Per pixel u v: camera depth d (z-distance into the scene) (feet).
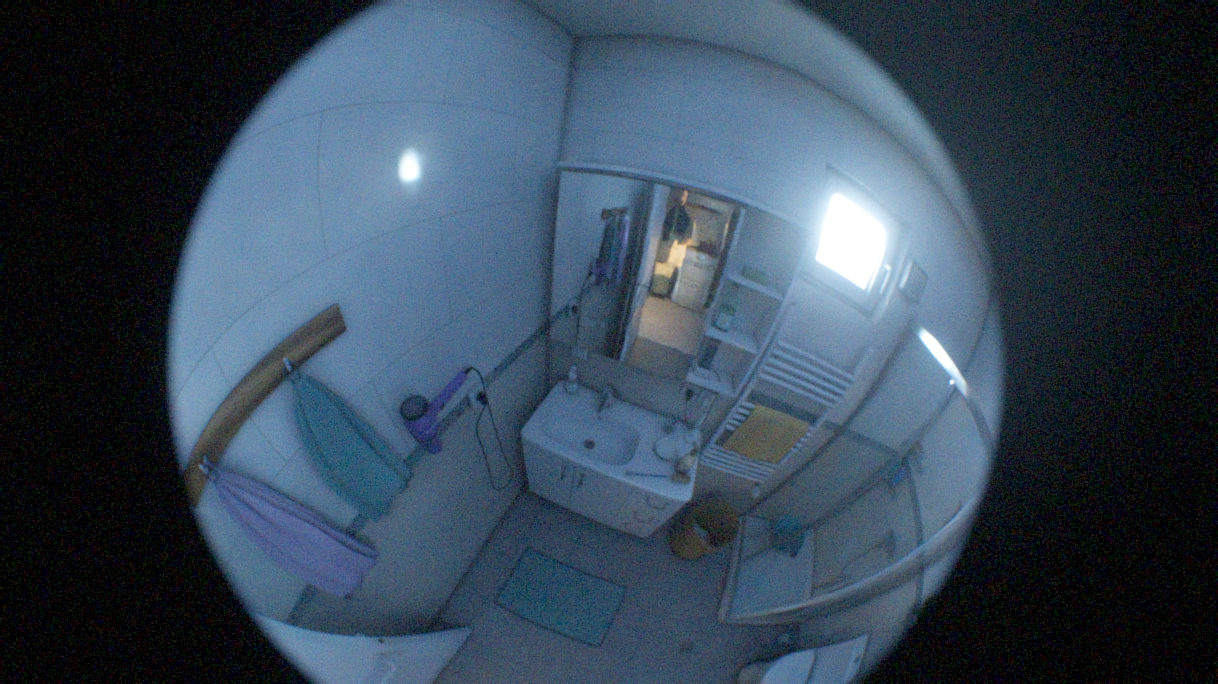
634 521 4.372
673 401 4.286
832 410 2.799
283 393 0.840
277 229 0.526
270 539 0.439
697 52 1.227
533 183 2.558
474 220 2.047
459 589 3.679
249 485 0.437
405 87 0.706
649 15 0.797
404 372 1.911
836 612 1.835
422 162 1.260
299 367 0.949
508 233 2.578
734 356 3.369
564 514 5.501
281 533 0.570
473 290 2.434
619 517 4.487
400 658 0.973
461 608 3.344
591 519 5.469
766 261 2.505
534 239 3.087
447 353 2.382
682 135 2.077
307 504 0.989
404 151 1.074
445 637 1.967
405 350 1.859
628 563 4.672
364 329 1.414
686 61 1.380
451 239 1.902
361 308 1.338
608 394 4.342
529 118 1.913
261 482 0.588
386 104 0.696
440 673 1.875
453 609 3.273
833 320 2.421
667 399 4.314
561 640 3.168
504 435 4.181
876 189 1.172
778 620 2.802
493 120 1.568
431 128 1.134
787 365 2.839
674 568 4.562
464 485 3.353
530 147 2.191
